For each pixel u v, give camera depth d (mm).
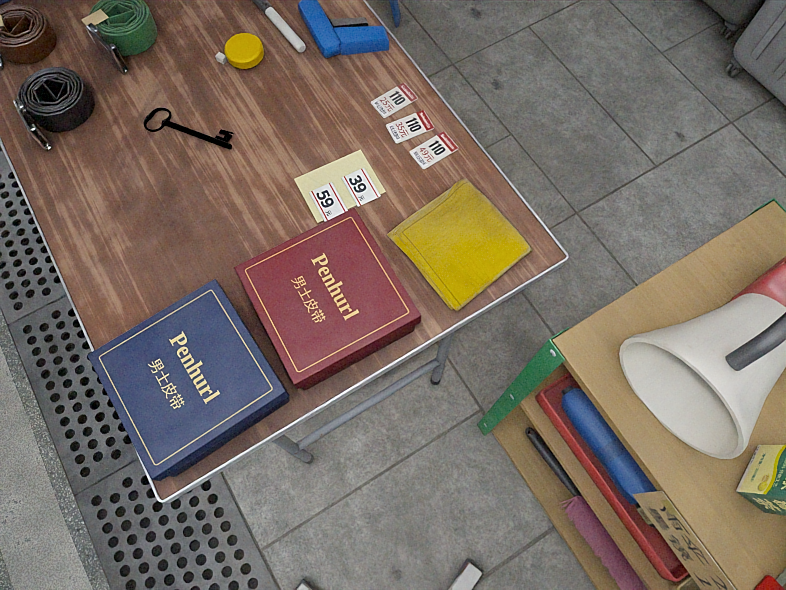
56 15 890
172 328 643
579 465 934
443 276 719
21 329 1468
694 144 1650
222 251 744
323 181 779
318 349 633
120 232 755
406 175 782
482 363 1426
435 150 794
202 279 730
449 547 1278
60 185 781
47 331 1465
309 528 1294
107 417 1387
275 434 660
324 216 759
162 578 1261
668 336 592
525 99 1709
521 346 1440
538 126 1675
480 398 1395
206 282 729
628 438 675
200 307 651
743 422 547
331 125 812
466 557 1270
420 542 1282
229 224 758
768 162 1625
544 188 1601
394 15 1769
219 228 756
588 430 904
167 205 769
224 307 651
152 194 775
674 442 673
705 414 657
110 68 852
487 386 1405
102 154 798
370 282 660
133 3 846
